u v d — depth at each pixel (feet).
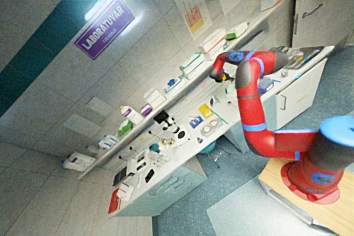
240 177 4.570
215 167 5.416
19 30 2.276
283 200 3.529
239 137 3.693
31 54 2.506
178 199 5.186
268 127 4.238
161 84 3.877
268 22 3.949
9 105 2.850
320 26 4.116
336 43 4.900
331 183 1.315
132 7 2.633
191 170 4.056
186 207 5.088
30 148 3.585
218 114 3.775
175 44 3.352
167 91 3.350
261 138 1.618
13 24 2.213
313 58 2.980
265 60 1.411
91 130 3.929
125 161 5.264
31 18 2.245
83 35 2.606
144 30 2.934
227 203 4.307
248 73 1.425
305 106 4.275
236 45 4.018
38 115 3.174
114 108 3.786
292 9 3.984
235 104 3.491
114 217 4.183
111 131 4.221
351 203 1.541
